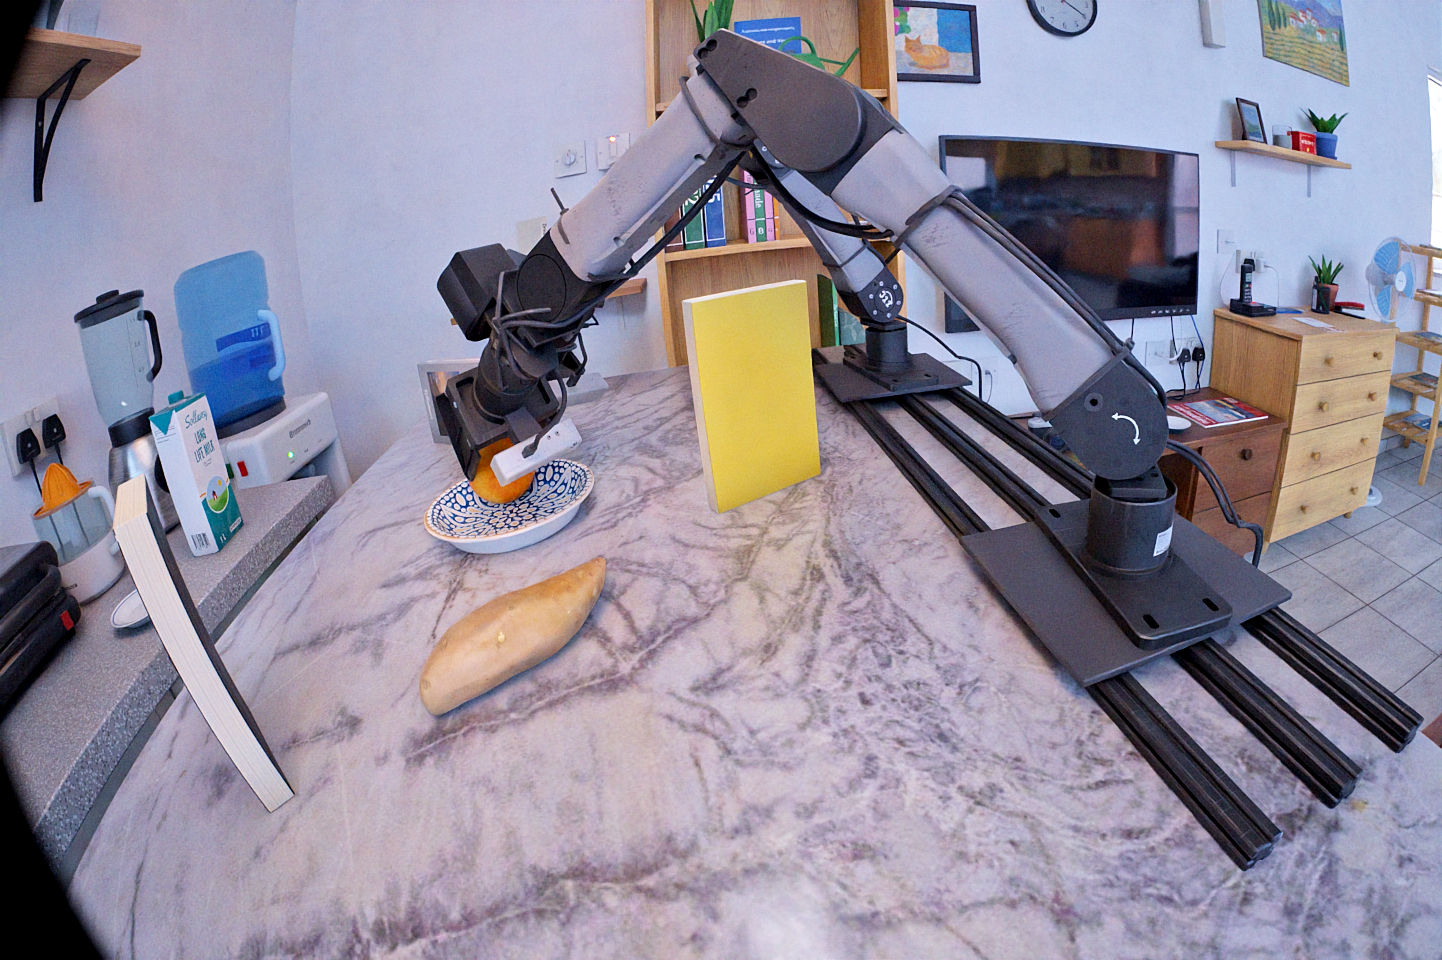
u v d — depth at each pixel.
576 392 0.696
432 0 1.163
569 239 0.424
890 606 0.474
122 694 0.228
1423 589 1.660
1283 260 2.165
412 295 1.420
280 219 1.145
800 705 0.376
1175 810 0.272
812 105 0.349
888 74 1.348
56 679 0.188
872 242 1.684
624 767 0.319
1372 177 2.194
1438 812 0.211
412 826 0.246
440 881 0.217
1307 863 0.217
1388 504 2.244
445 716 0.337
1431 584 1.673
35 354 0.317
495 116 1.346
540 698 0.368
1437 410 2.227
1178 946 0.196
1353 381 1.877
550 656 0.404
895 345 0.933
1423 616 1.533
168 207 0.667
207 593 0.404
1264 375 1.927
